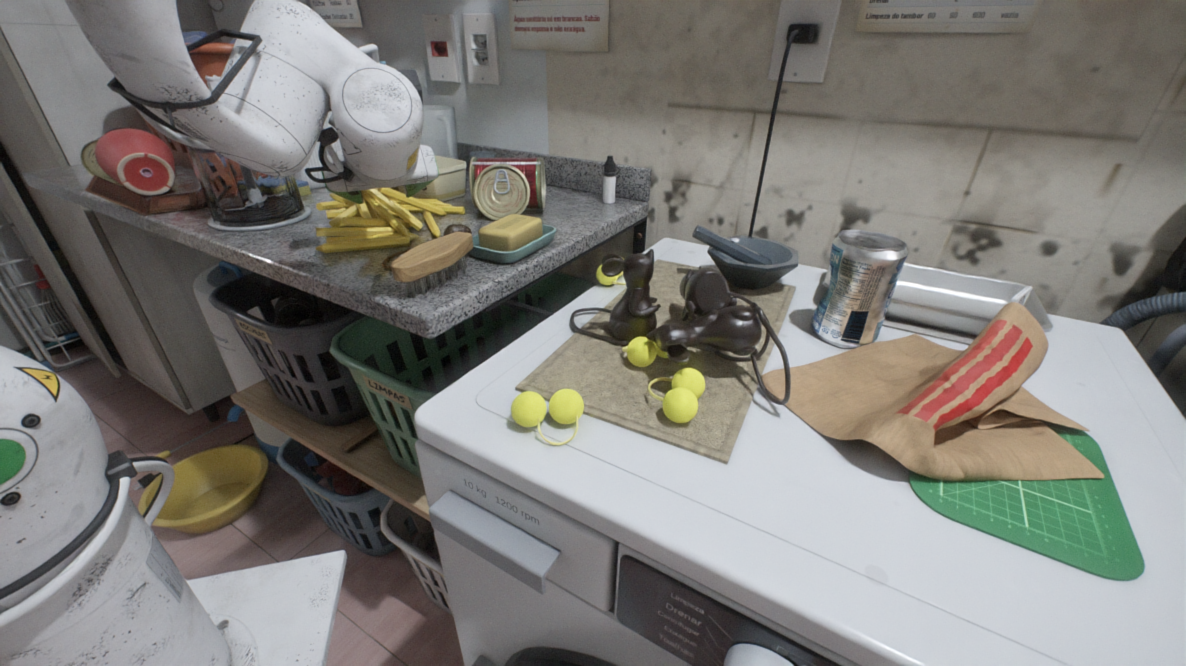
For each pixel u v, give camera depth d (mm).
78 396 258
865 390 464
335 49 403
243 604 434
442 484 442
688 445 392
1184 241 579
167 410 1721
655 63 813
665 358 502
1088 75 572
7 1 1047
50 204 1355
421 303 541
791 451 394
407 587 1177
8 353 239
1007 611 283
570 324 568
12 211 1532
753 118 772
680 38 777
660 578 335
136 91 325
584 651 449
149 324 1422
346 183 554
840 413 432
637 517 337
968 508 345
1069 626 277
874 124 696
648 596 352
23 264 1866
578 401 406
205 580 453
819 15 667
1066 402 457
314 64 398
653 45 802
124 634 291
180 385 1531
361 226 682
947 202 692
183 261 1444
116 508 272
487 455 387
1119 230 614
